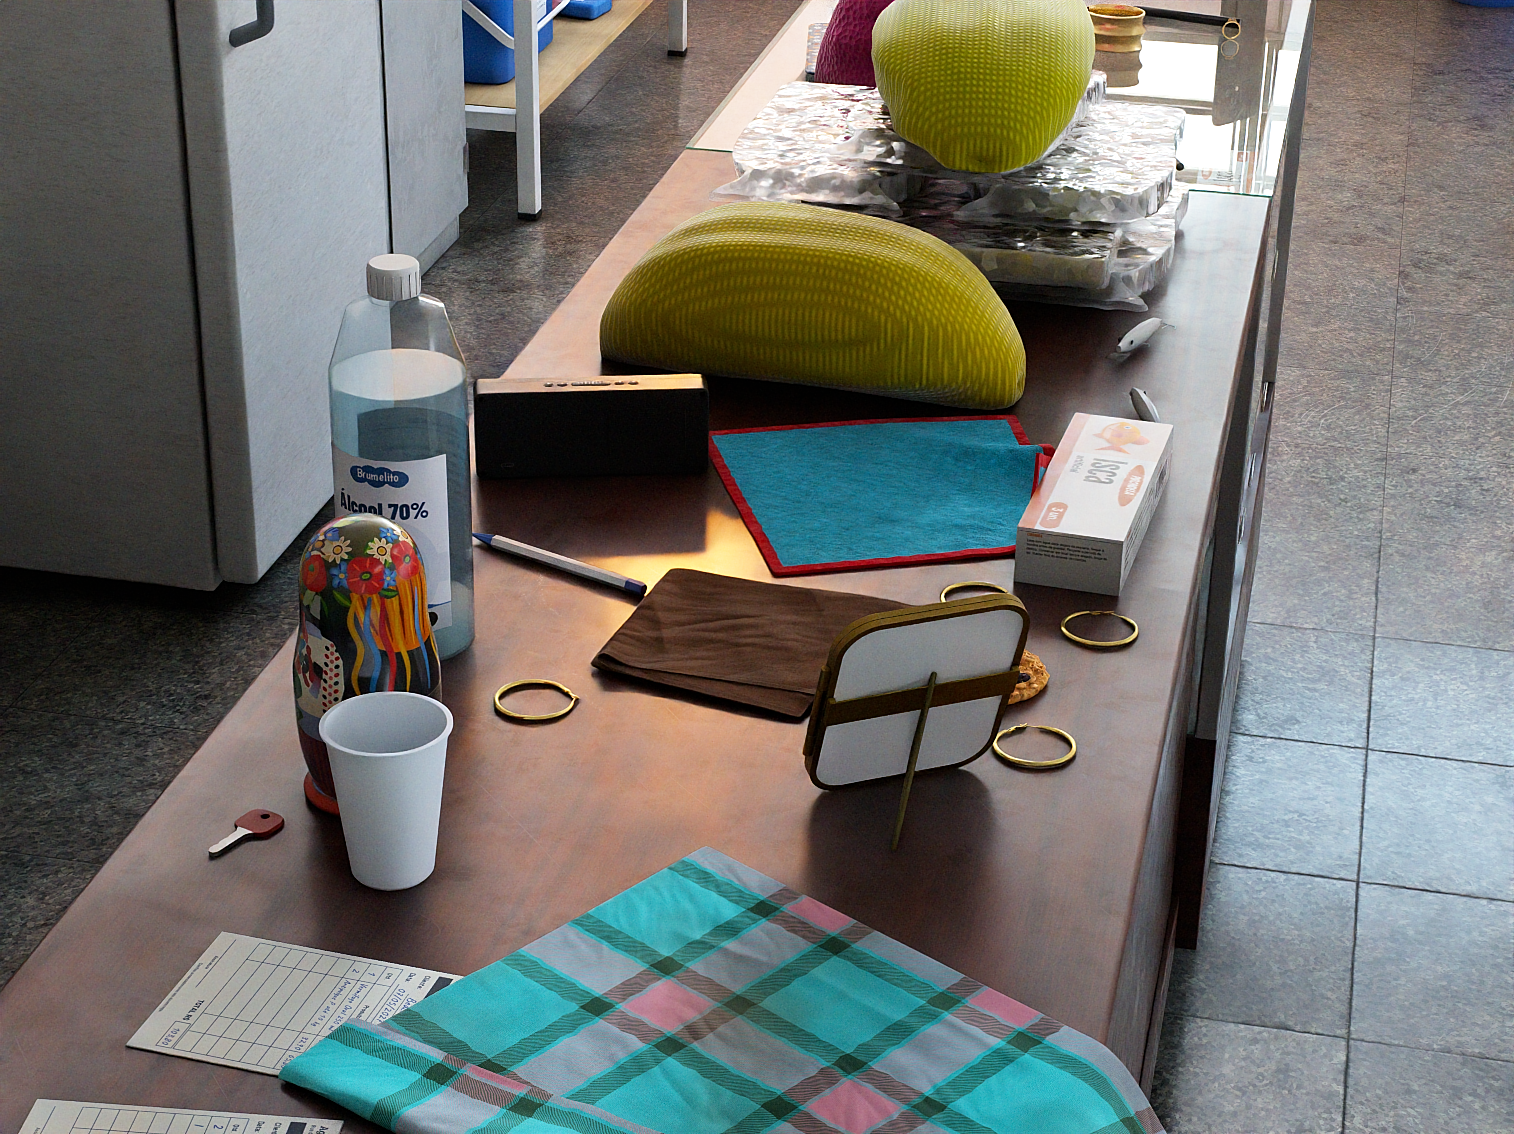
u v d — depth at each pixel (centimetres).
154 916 149.8
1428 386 458.2
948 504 197.0
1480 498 419.5
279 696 171.4
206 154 349.0
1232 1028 298.4
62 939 147.7
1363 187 548.1
